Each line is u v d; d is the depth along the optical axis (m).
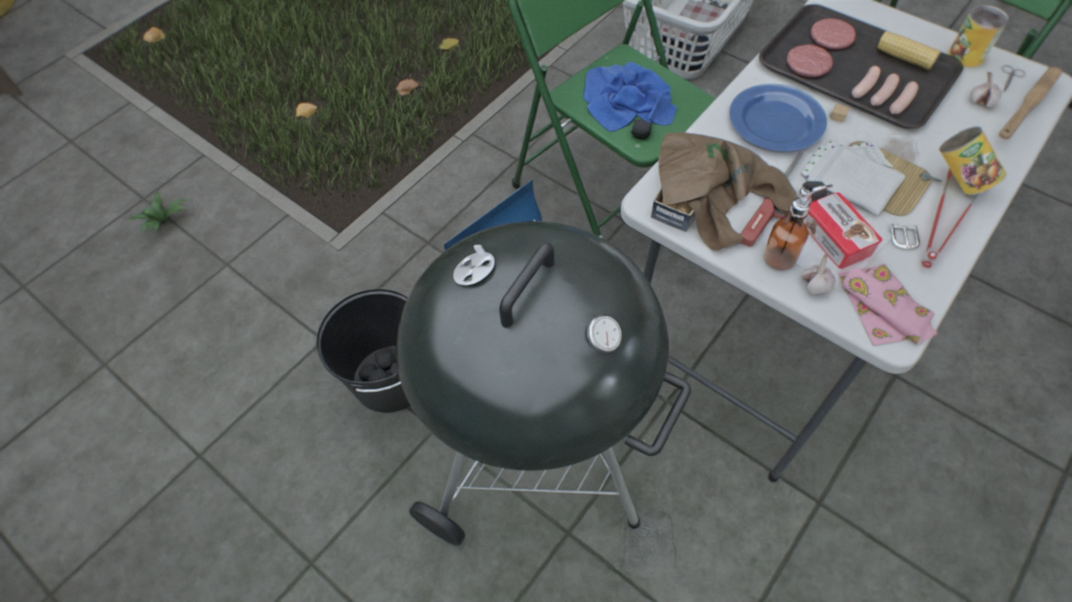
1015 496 1.781
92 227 2.363
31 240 2.342
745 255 1.325
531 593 1.701
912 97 1.499
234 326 2.135
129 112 2.655
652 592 1.693
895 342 1.217
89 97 2.708
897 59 1.591
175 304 2.186
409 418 1.955
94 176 2.486
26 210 2.414
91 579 1.757
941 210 1.335
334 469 1.885
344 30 2.824
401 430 1.937
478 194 2.378
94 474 1.902
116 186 2.457
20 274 2.269
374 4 2.867
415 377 1.170
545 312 1.121
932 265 1.298
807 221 1.333
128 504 1.855
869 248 1.276
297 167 2.467
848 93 1.539
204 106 2.650
